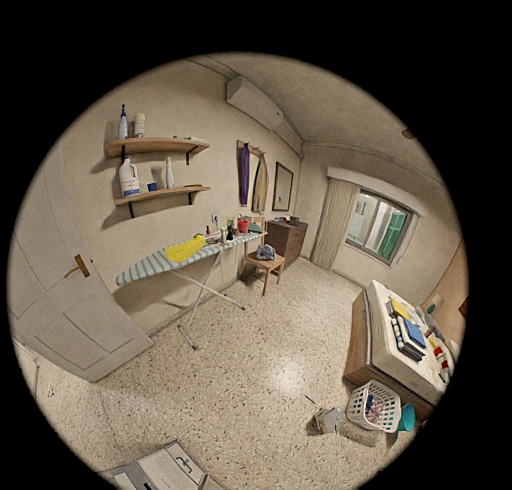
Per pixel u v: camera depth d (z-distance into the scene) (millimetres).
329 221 1821
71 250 272
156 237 782
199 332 1209
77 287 356
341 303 1543
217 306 1503
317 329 1227
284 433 489
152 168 481
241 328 1269
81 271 358
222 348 1087
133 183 401
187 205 834
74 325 365
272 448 404
